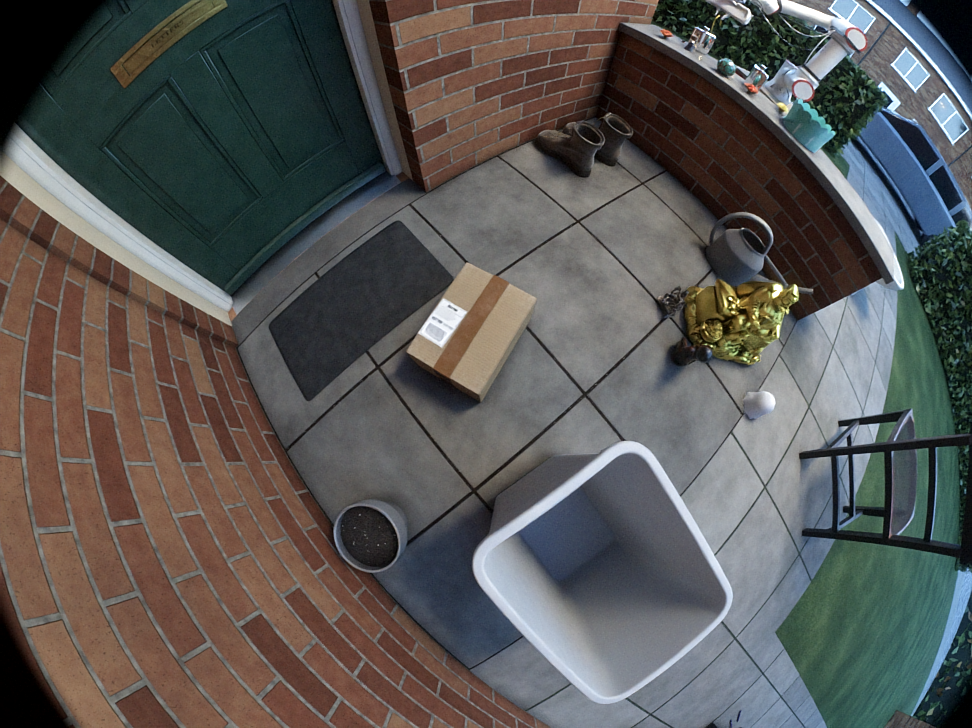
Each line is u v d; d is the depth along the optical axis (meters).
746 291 0.807
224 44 0.234
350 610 0.595
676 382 0.950
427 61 0.549
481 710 0.591
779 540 0.854
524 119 0.987
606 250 1.029
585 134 0.956
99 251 0.276
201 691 0.141
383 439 0.880
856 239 0.568
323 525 0.780
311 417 0.880
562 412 0.918
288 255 0.975
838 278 0.729
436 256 0.995
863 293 1.143
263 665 0.276
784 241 0.875
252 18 0.222
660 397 0.938
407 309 0.951
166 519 0.300
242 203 0.701
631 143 1.167
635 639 0.440
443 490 0.861
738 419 0.937
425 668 0.615
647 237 1.052
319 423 0.878
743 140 0.730
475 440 0.892
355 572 0.742
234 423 0.680
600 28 0.655
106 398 0.263
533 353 0.946
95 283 0.272
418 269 0.979
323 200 0.951
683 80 0.716
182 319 0.618
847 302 1.104
